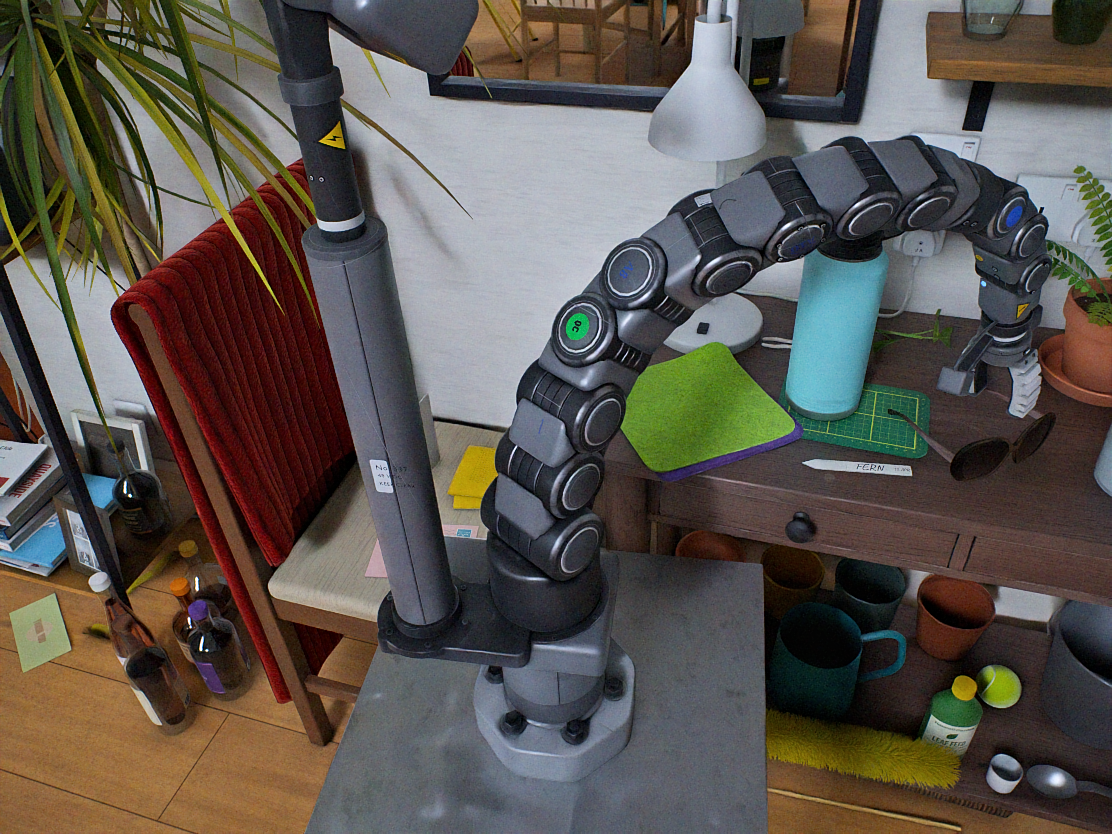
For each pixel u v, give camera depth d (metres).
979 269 0.821
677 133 0.924
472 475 1.485
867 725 1.385
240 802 1.563
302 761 1.619
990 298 0.831
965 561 1.030
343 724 1.676
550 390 0.668
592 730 0.832
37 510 1.808
